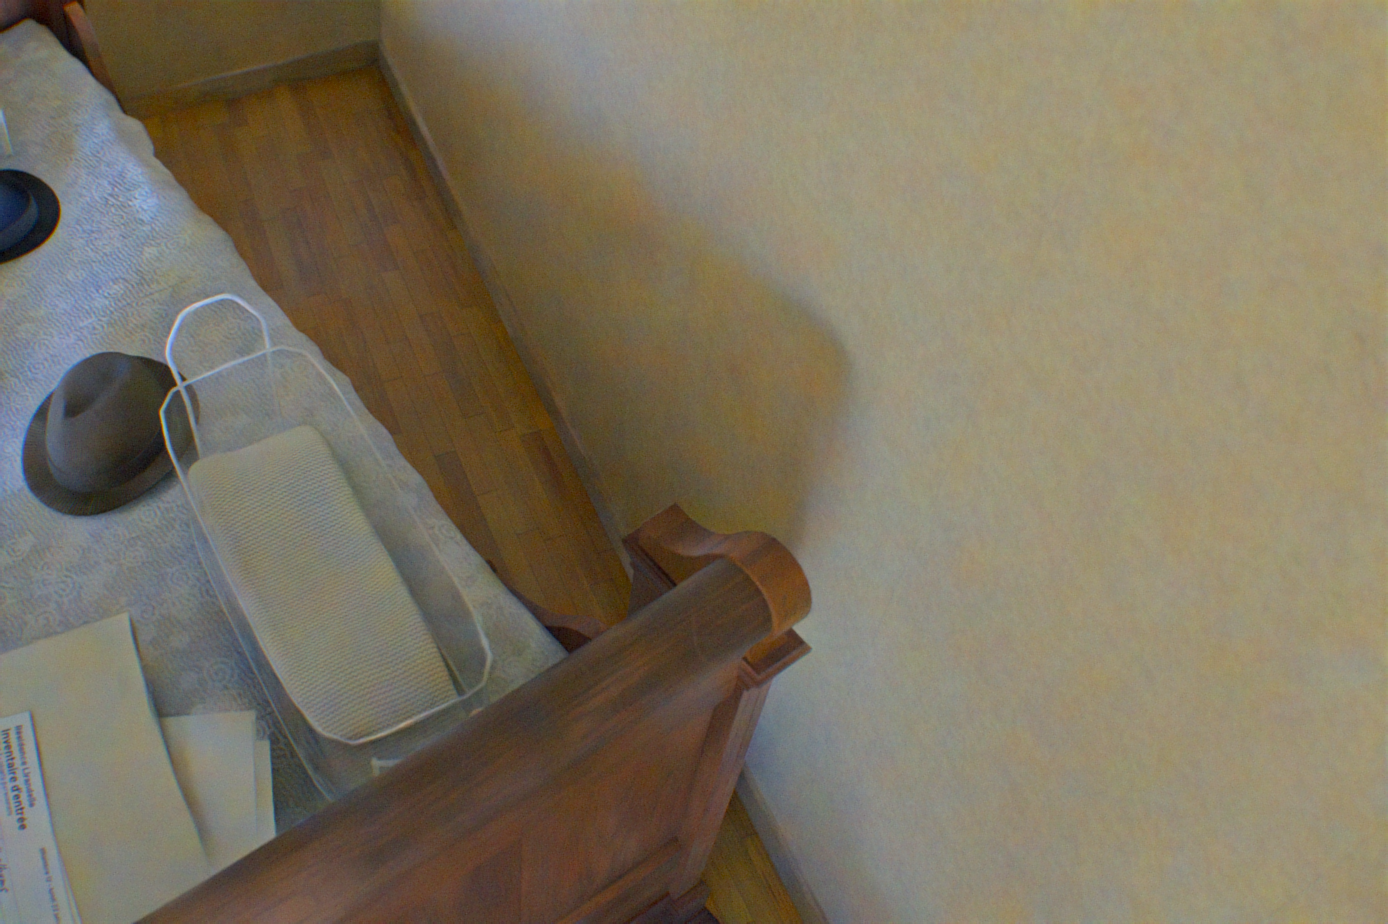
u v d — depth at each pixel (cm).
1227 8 78.5
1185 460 96.5
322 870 100.0
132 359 167.5
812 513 162.1
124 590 159.0
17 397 175.3
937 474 132.2
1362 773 84.9
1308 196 77.3
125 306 186.9
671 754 141.1
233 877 98.8
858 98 125.6
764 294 157.7
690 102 161.2
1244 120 80.6
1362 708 83.8
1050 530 116.3
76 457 162.8
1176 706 104.8
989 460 122.7
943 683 142.3
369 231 281.7
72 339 182.3
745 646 120.1
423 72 282.1
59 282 188.8
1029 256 108.1
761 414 168.0
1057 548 115.9
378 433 178.5
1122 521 106.0
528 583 233.5
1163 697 106.2
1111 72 91.5
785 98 139.0
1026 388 114.0
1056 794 125.9
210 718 144.5
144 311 186.7
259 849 101.5
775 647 129.1
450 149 277.2
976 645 133.7
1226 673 97.7
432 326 266.9
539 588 233.1
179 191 203.3
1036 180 104.1
